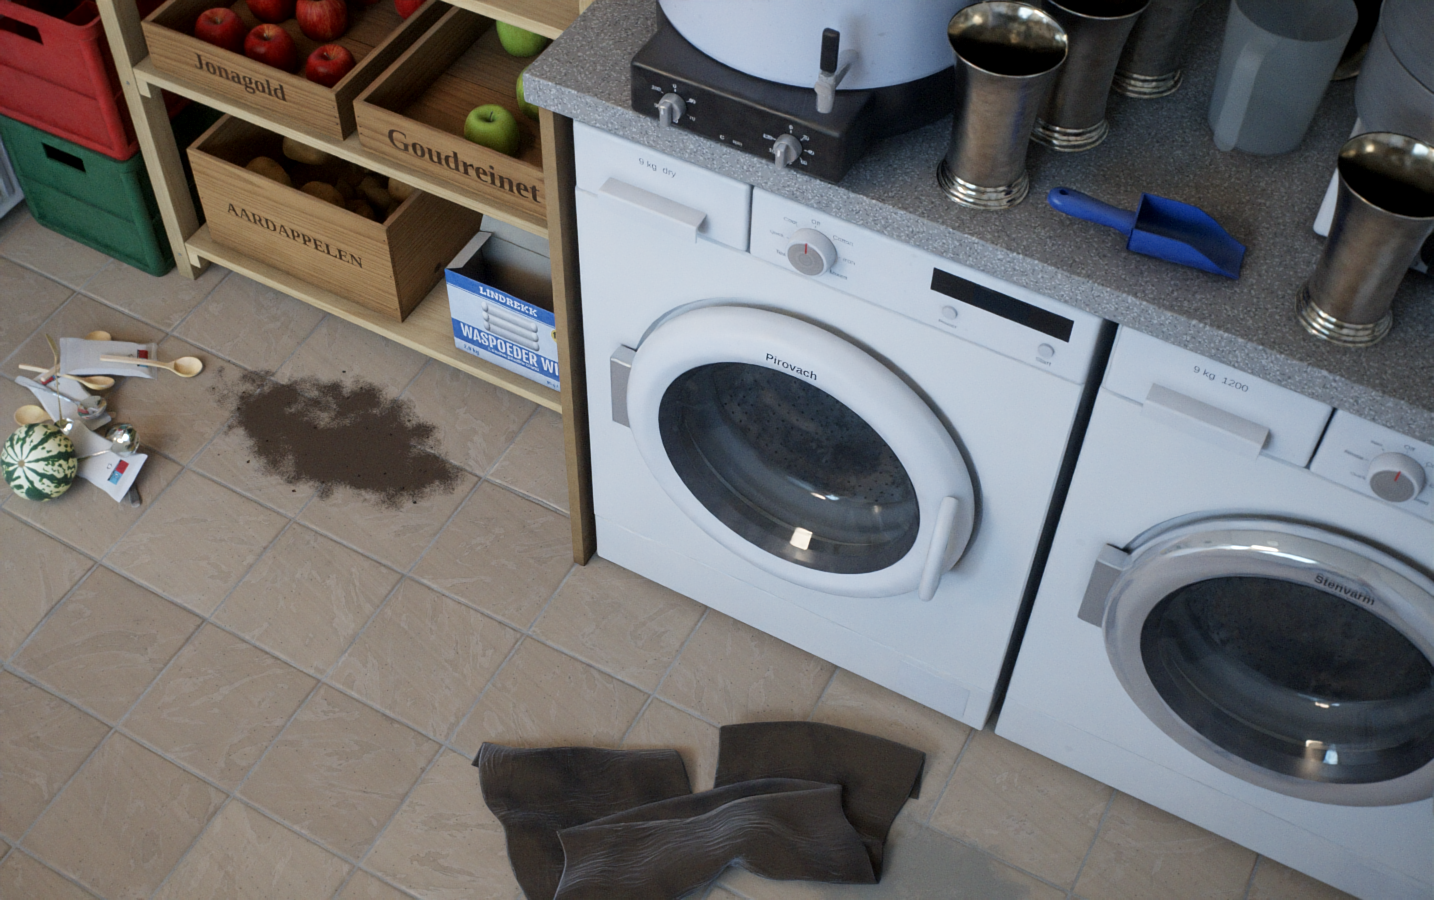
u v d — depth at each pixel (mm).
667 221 1780
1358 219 1385
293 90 2300
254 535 2458
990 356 1724
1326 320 1485
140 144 2567
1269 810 2047
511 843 2140
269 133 2718
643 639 2351
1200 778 2072
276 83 2308
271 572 2417
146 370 2645
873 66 1551
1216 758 1945
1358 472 1581
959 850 2150
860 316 1780
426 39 2336
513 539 2457
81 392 2596
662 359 1928
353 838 2156
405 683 2303
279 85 2307
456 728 2261
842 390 1806
